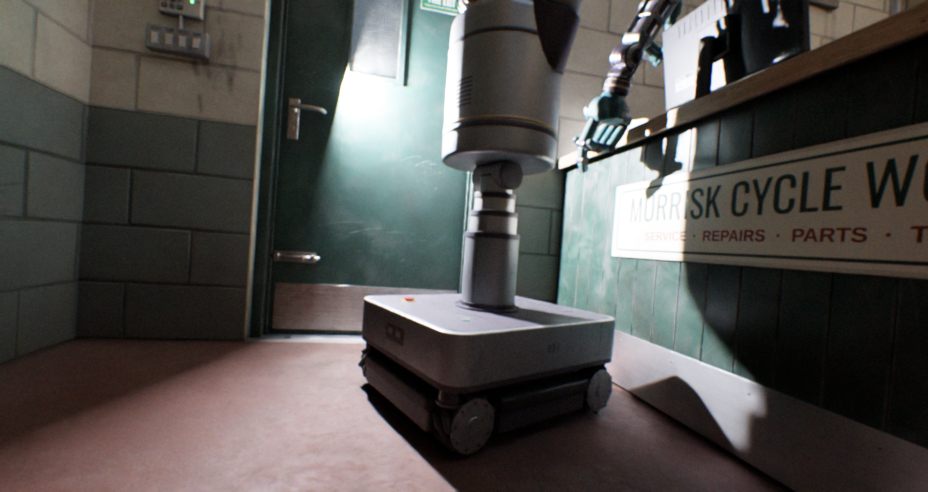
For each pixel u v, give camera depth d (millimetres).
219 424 907
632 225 1327
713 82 1228
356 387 1190
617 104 1217
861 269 697
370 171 1786
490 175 1136
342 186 1763
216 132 1548
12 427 831
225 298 1573
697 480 819
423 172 1837
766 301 869
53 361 1222
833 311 742
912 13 626
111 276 1488
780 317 837
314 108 1661
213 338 1568
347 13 1739
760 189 891
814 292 776
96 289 1480
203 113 1536
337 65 1742
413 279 1843
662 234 1186
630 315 1318
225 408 989
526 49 1006
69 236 1402
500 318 1011
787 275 828
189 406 986
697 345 1042
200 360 1328
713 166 1031
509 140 1007
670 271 1155
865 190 699
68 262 1406
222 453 792
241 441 842
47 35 1255
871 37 677
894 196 659
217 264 1563
